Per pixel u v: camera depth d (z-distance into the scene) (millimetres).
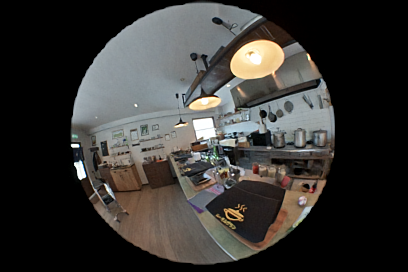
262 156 1676
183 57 767
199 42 556
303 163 768
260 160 1733
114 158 1746
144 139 2387
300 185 286
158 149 2579
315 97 465
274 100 1556
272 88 1039
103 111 986
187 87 1600
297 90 838
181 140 2965
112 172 1368
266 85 1126
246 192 300
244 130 2732
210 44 600
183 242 409
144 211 959
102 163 1316
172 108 2651
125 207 843
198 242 423
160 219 847
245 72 376
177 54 687
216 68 769
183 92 1779
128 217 588
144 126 2409
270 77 983
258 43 151
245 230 108
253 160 1936
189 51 681
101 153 1436
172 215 1006
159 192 1812
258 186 302
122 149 1962
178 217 965
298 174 792
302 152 763
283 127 1483
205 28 354
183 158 1249
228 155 2839
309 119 767
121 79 643
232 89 1933
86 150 835
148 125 2483
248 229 107
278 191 210
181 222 842
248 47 199
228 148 2786
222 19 219
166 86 1352
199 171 665
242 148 2235
